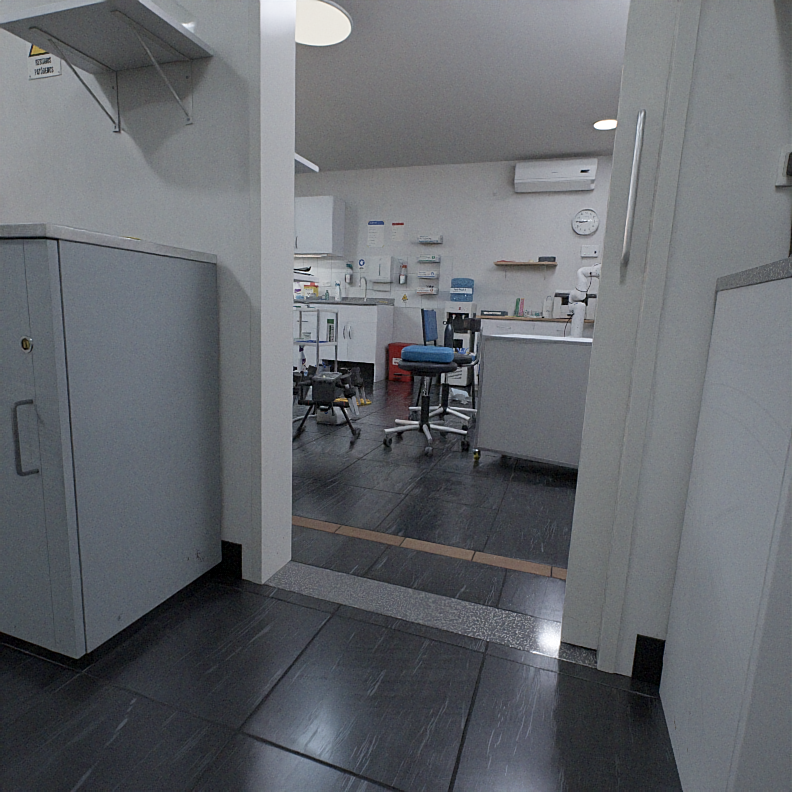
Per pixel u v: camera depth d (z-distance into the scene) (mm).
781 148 887
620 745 935
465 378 5514
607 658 1123
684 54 914
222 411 1388
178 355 1208
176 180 1328
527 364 2495
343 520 1885
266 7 1195
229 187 1278
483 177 5470
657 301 987
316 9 2778
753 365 723
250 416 1359
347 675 1084
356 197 5986
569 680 1098
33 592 1040
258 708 987
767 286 701
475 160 5392
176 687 1030
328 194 6099
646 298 993
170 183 1336
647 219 1026
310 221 5875
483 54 3205
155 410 1156
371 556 1616
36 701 978
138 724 935
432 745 918
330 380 2925
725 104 909
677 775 878
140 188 1371
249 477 1390
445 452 2878
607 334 1083
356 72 3521
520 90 3689
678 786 857
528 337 2559
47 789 804
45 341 921
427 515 1965
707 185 936
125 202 1395
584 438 1130
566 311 4991
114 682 1036
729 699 688
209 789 816
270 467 1407
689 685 870
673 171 946
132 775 834
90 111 1389
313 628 1239
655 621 1083
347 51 3241
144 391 1120
